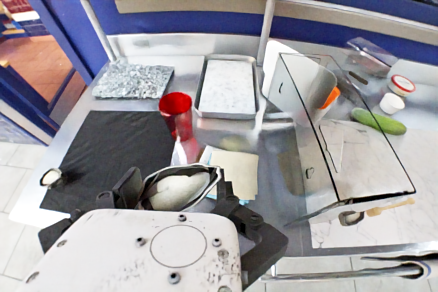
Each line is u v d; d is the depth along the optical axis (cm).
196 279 6.3
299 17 48.6
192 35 55.2
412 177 38.4
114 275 5.9
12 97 102.6
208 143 42.1
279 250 9.4
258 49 58.6
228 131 44.1
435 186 37.1
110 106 48.0
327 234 31.7
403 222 32.6
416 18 46.8
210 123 45.3
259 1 45.9
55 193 33.8
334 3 47.6
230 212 11.4
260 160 40.2
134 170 15.7
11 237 98.2
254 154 41.0
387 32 48.1
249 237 11.5
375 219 33.1
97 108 47.5
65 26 52.7
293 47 56.6
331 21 48.3
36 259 93.1
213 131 44.0
